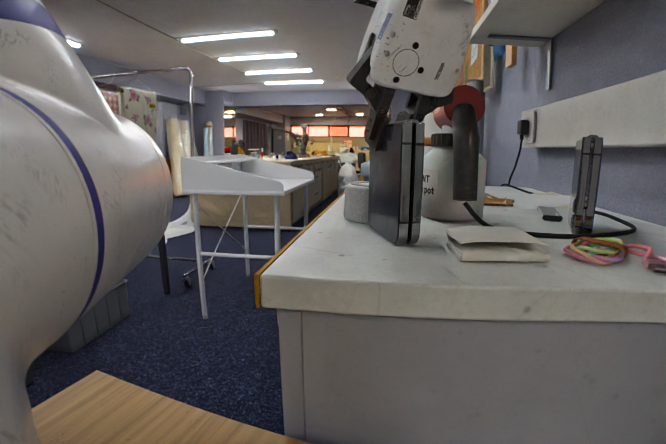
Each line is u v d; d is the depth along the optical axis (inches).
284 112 518.04
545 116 32.56
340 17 137.69
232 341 70.28
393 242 14.37
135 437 10.75
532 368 10.65
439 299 10.18
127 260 9.12
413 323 10.84
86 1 111.96
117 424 11.24
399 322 10.89
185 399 51.77
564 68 32.30
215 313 82.45
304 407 12.01
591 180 15.44
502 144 52.94
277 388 56.10
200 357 63.79
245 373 59.77
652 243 14.73
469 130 16.48
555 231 17.18
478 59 65.09
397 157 13.62
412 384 11.28
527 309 9.90
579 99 25.99
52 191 5.41
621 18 23.43
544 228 17.88
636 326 9.94
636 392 10.36
